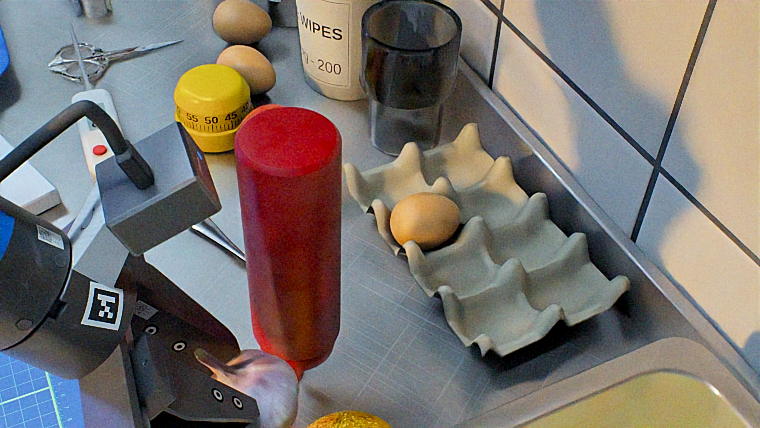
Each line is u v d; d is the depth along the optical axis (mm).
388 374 608
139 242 367
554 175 689
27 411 576
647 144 604
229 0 862
